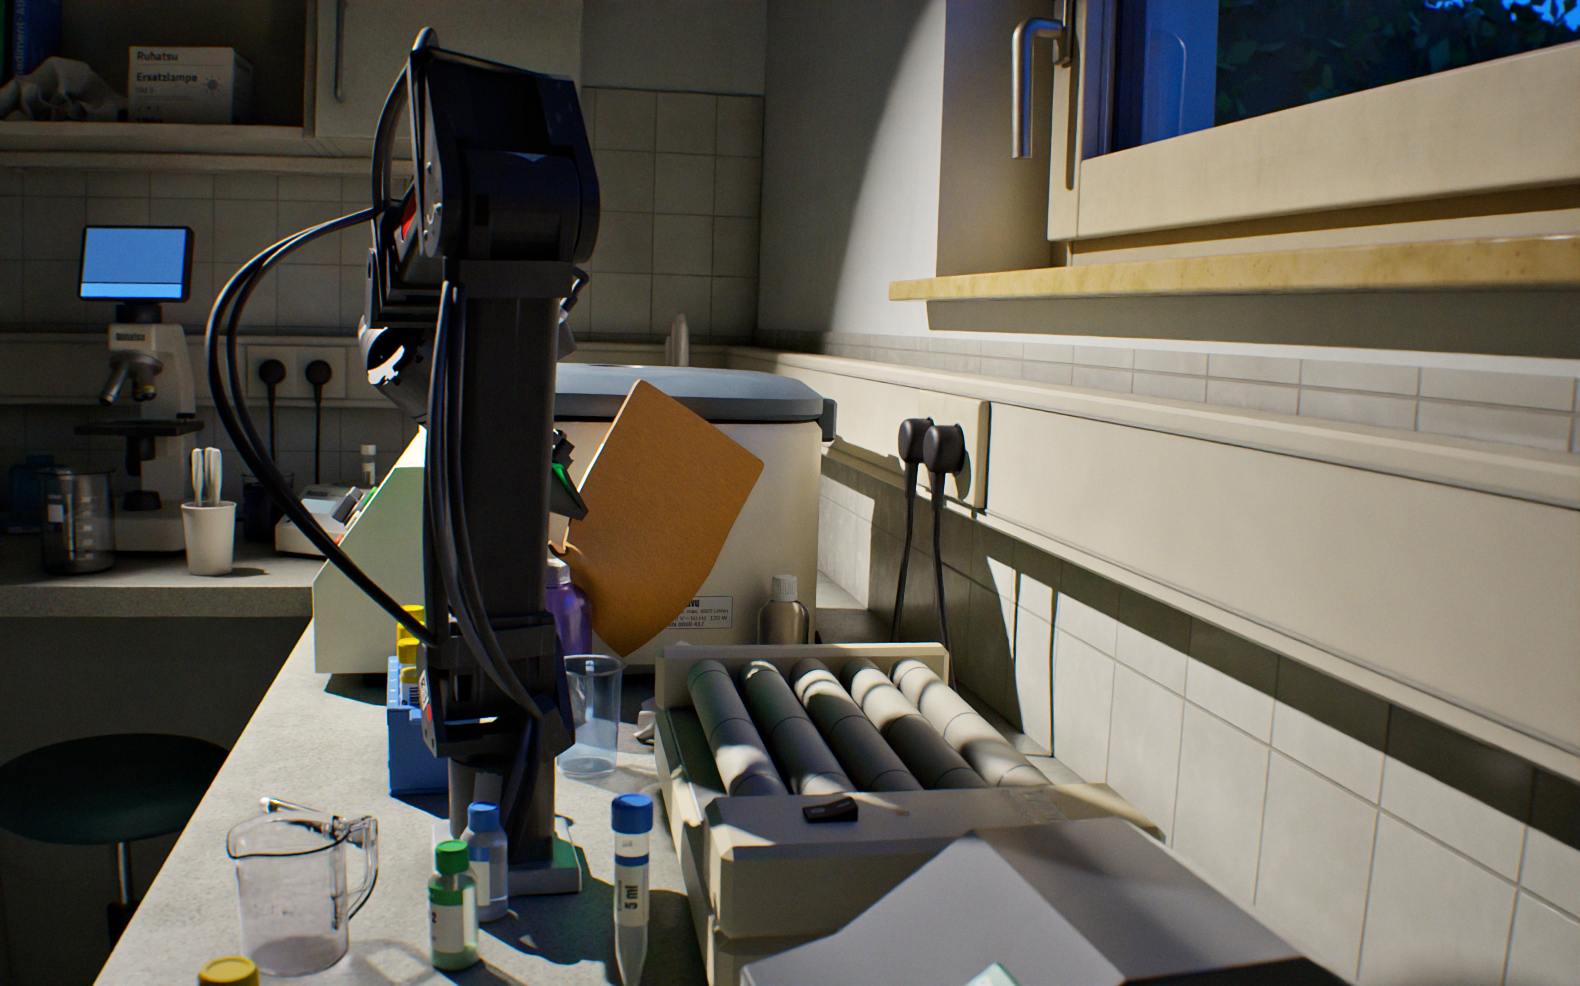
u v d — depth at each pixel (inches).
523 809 28.41
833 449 58.42
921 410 45.18
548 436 29.07
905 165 56.70
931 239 53.24
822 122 71.56
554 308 28.41
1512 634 18.68
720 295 88.54
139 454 69.24
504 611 29.59
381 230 36.33
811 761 28.27
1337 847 26.27
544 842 29.89
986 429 39.96
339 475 84.72
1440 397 23.43
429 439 25.20
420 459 46.60
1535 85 26.21
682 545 44.70
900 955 17.60
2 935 81.91
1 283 78.73
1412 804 24.01
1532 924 20.81
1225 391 30.84
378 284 36.20
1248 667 29.76
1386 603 21.61
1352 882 25.73
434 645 28.64
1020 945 16.32
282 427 83.58
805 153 75.57
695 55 86.48
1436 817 23.33
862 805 25.22
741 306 88.93
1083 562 33.38
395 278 35.30
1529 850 20.98
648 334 87.85
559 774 37.50
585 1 84.55
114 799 64.10
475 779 29.22
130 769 68.51
